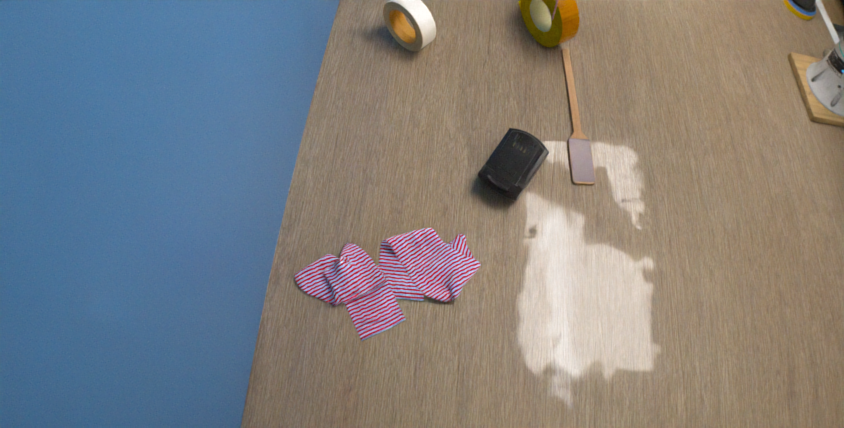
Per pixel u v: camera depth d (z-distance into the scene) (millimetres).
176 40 454
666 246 847
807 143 955
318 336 776
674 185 903
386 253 839
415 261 830
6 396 257
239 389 700
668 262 834
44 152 294
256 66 674
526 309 799
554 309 798
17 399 267
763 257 835
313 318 789
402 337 778
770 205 885
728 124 972
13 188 267
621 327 783
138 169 416
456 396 736
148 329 447
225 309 640
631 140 948
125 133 390
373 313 792
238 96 626
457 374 752
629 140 948
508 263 834
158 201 456
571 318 791
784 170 922
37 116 283
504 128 956
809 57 1053
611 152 935
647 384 739
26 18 258
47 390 299
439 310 798
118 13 356
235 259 666
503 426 715
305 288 805
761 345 760
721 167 923
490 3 1113
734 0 1159
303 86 915
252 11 633
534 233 859
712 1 1150
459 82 1005
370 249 844
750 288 808
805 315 781
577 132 944
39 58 277
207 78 533
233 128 622
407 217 871
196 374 556
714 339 769
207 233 572
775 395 719
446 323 788
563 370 753
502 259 837
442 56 1037
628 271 827
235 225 658
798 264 827
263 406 723
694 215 875
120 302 398
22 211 276
